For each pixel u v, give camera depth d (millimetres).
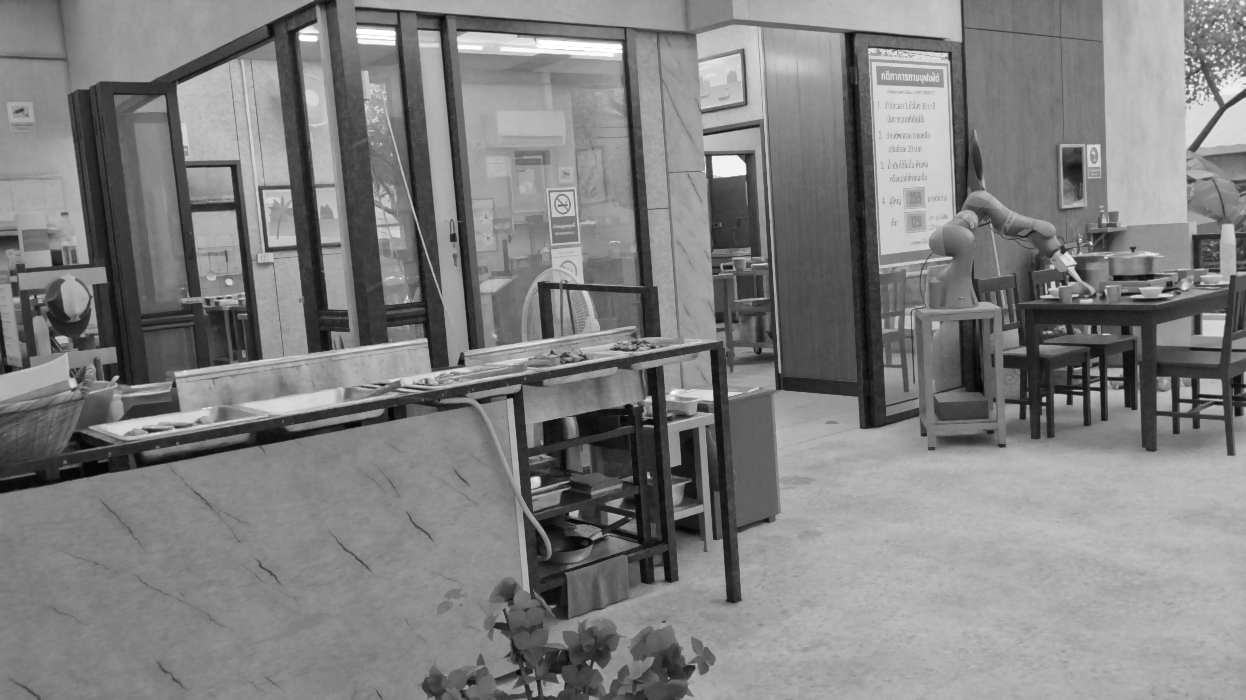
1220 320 10626
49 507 2436
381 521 2960
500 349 3614
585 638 1675
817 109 7764
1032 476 5211
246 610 2731
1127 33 8538
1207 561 3853
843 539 4437
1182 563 3852
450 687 1463
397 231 9133
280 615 2788
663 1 5828
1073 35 7979
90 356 4730
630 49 5722
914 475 5404
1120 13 8454
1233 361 5341
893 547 4283
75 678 2484
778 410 7509
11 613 2395
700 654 1526
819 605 3710
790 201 8067
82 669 2493
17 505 2395
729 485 3752
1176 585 3644
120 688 2547
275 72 8432
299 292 8625
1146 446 5537
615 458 4465
